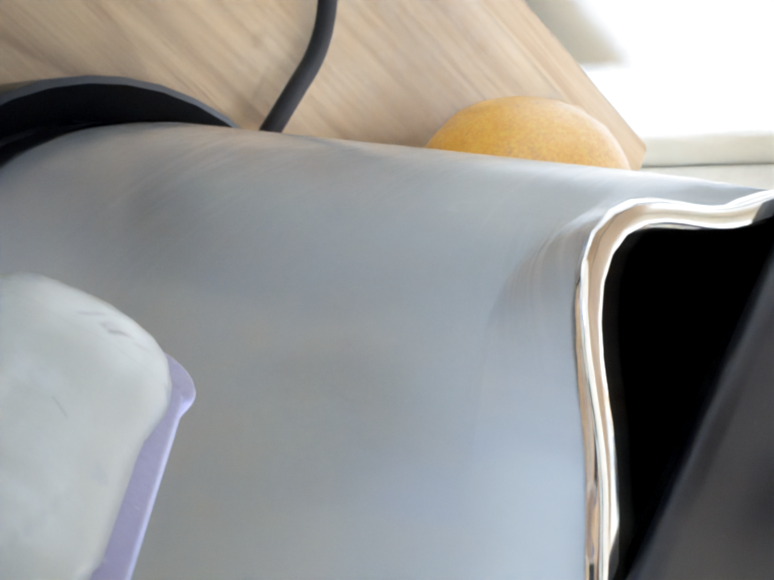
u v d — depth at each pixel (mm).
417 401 290
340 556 295
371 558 292
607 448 265
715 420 279
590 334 261
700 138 670
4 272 361
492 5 577
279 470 304
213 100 488
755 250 356
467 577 281
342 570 295
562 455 271
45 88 418
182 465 317
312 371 304
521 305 279
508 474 277
